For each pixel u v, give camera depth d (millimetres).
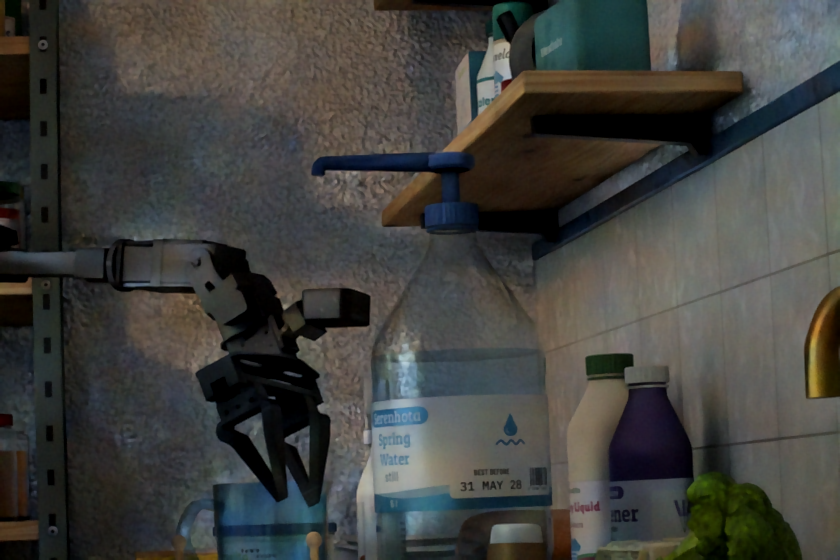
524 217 2737
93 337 2799
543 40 2093
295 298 2851
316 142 2880
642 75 1949
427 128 2908
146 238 2824
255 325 1684
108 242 2815
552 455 2796
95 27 2843
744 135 1954
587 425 2129
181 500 2795
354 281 2867
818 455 1778
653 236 2283
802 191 1805
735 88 1964
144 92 2846
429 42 2921
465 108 2653
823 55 1779
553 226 2742
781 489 1876
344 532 2828
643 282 2328
